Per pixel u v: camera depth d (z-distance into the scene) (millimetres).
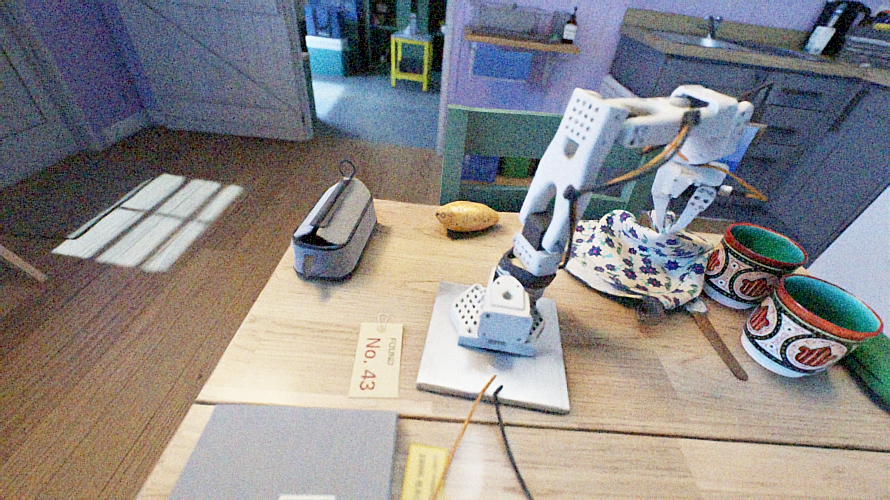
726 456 347
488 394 358
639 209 697
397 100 3463
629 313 485
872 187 1619
